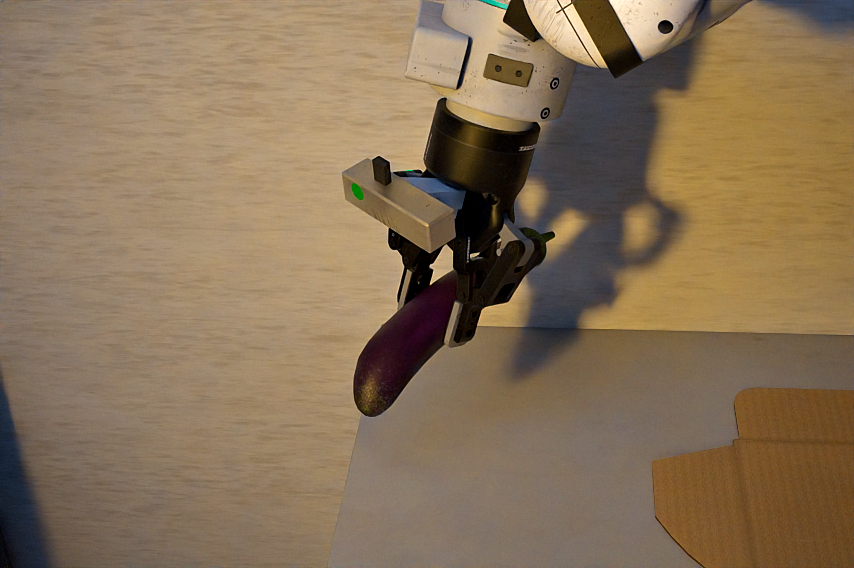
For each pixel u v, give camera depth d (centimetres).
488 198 90.9
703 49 106.8
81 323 129.0
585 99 110.3
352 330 126.1
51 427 137.0
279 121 114.5
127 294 126.5
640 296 120.6
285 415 132.9
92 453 138.5
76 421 136.2
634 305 121.2
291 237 121.0
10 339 131.1
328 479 137.1
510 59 84.7
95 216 121.9
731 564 96.4
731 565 96.3
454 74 85.3
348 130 114.3
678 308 120.9
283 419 133.2
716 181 113.3
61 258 125.0
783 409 111.3
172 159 117.7
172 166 118.1
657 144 112.0
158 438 136.3
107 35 111.6
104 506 142.6
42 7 110.8
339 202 118.4
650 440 109.1
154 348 129.8
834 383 114.5
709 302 120.2
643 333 122.0
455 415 112.9
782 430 109.0
